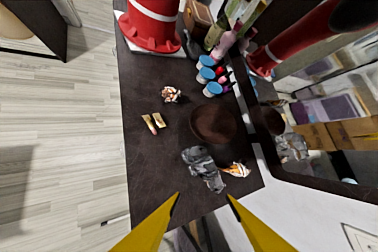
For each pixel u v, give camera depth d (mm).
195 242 664
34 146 721
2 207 610
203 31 430
